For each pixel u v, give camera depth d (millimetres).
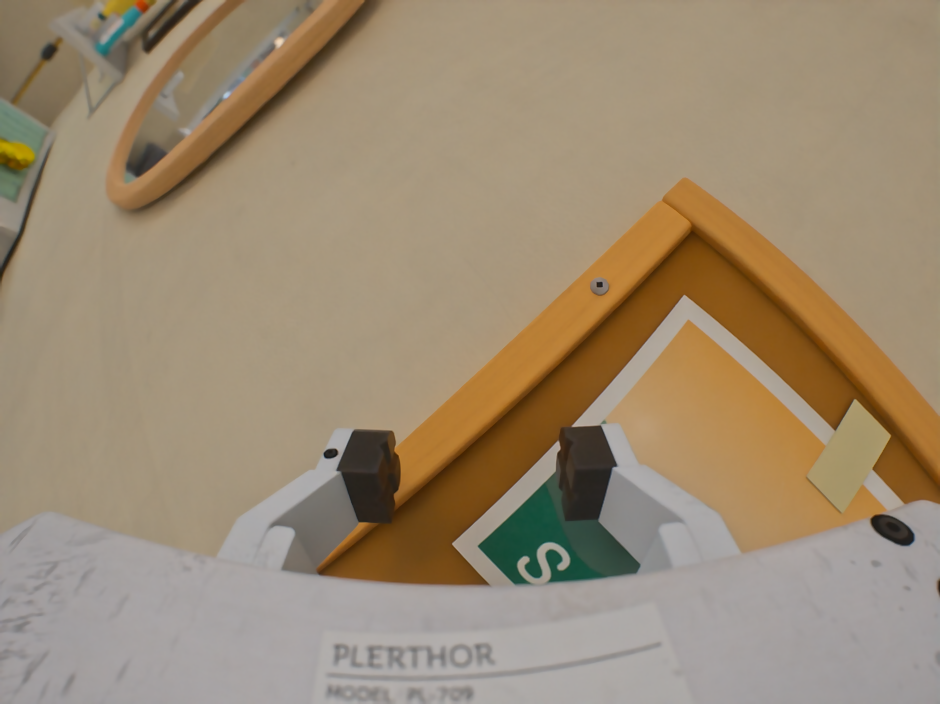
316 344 153
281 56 197
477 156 155
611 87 146
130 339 210
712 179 122
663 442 99
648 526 68
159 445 173
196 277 196
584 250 130
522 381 111
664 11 152
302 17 225
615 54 151
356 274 156
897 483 72
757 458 89
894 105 102
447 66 180
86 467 199
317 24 198
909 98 100
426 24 202
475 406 113
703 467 94
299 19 225
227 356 169
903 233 93
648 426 101
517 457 111
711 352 101
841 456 80
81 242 315
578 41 160
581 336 110
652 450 99
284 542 58
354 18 237
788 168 114
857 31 115
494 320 133
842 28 118
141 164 264
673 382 102
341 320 152
